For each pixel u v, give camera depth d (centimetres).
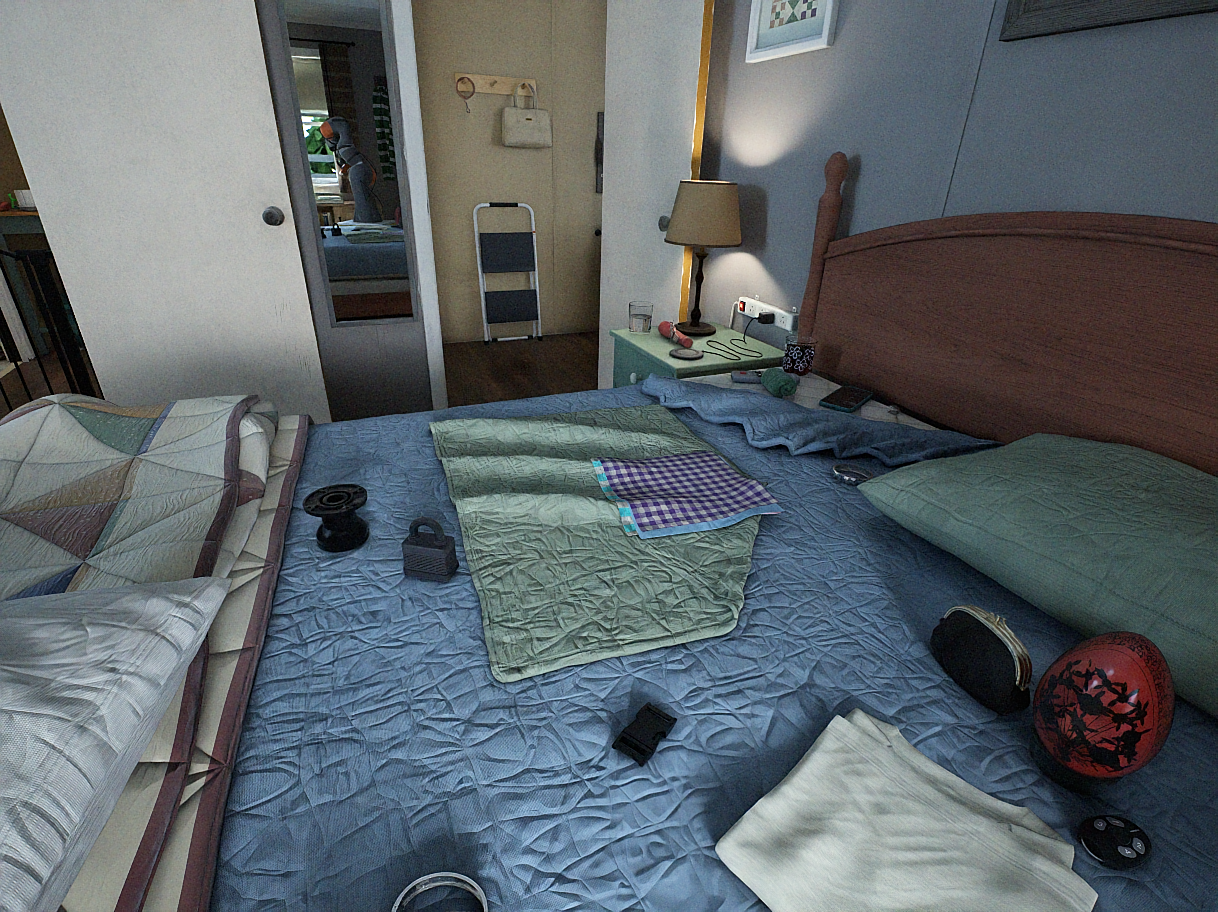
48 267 201.8
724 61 183.6
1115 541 63.1
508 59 334.4
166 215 194.9
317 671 59.4
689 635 65.1
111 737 36.4
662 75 198.7
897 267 132.0
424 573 72.4
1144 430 94.3
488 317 378.4
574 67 350.2
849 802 47.7
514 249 372.8
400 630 65.3
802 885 41.4
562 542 80.4
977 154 117.6
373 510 87.5
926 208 129.8
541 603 69.2
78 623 40.9
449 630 65.7
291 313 218.9
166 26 174.3
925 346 128.8
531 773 50.4
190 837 42.7
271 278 212.0
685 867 43.9
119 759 36.8
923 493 78.1
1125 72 93.5
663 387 131.2
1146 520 64.0
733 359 166.6
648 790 49.4
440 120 333.4
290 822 45.8
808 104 155.7
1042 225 103.3
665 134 202.5
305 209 220.0
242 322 215.5
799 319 160.5
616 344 193.3
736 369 168.8
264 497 86.3
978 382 119.0
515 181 363.8
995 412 116.7
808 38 149.8
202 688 52.5
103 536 68.4
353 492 79.1
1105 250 95.2
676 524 84.1
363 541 79.3
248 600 66.2
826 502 93.8
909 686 60.1
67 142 179.3
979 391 119.1
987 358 116.5
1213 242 82.8
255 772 49.3
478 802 48.0
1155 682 43.9
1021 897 41.4
